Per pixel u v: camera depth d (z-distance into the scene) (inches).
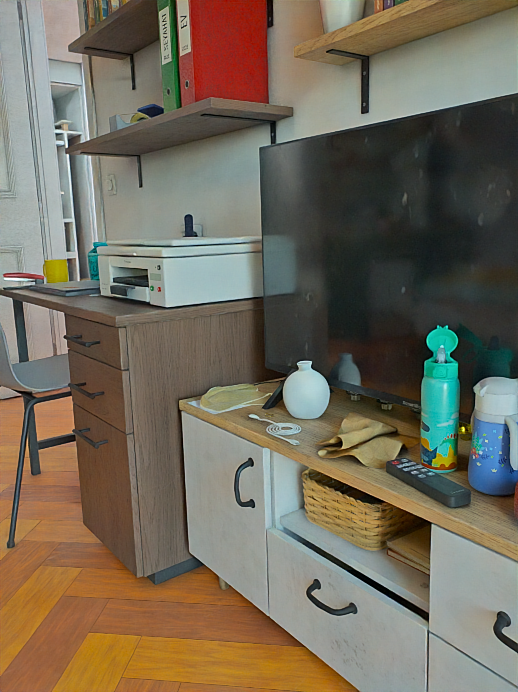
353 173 48.53
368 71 56.44
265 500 50.31
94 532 70.80
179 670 51.92
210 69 62.89
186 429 59.70
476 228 40.41
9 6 128.16
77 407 69.58
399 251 45.87
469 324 41.86
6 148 130.95
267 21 67.10
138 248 62.71
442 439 40.30
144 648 54.76
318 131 63.06
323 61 57.54
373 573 42.64
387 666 41.04
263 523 50.88
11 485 91.01
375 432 46.04
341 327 52.09
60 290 75.11
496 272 39.69
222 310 63.23
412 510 37.18
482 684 34.85
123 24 79.24
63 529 77.02
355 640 43.36
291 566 48.46
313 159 52.01
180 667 52.26
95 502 69.08
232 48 64.18
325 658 46.53
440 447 40.43
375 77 56.15
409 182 44.26
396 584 40.98
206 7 61.68
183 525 64.43
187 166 84.77
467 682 35.71
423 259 44.20
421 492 38.05
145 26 80.22
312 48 53.80
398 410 54.74
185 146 84.45
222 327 64.00
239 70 65.07
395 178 45.23
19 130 132.44
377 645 41.55
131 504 60.43
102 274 71.19
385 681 41.42
